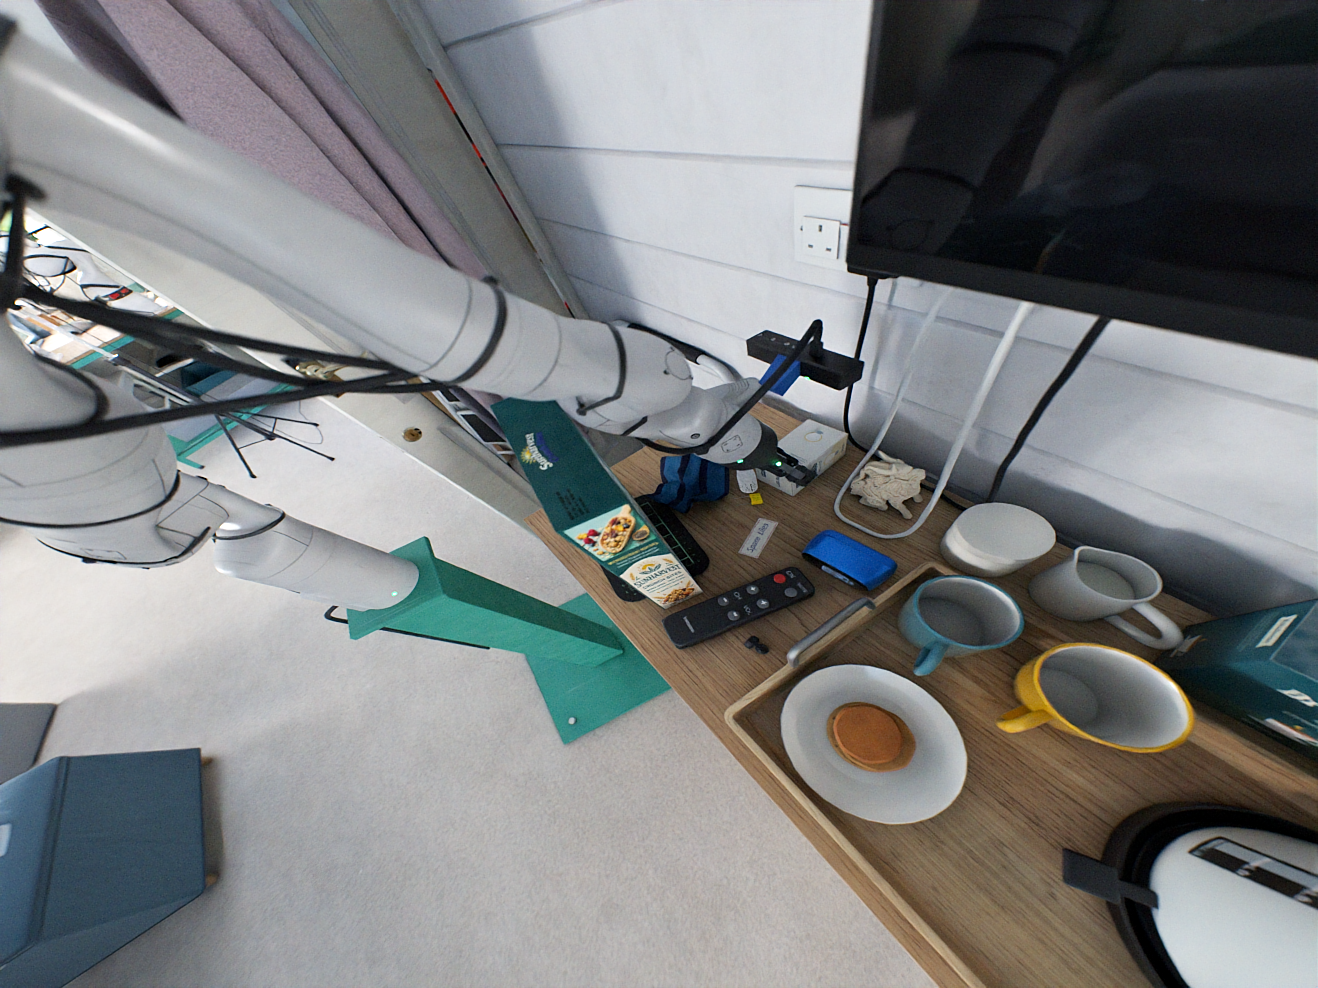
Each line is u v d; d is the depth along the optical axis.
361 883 1.093
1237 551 0.384
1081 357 0.251
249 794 1.297
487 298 0.216
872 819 0.366
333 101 0.561
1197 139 0.147
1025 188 0.189
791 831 0.970
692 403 0.379
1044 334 0.359
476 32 0.575
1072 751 0.377
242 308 0.660
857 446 0.629
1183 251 0.170
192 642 1.726
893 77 0.192
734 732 0.448
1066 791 0.362
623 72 0.457
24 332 2.322
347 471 2.212
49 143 0.132
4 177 0.133
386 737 1.310
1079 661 0.385
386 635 1.539
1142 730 0.336
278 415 2.763
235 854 1.202
